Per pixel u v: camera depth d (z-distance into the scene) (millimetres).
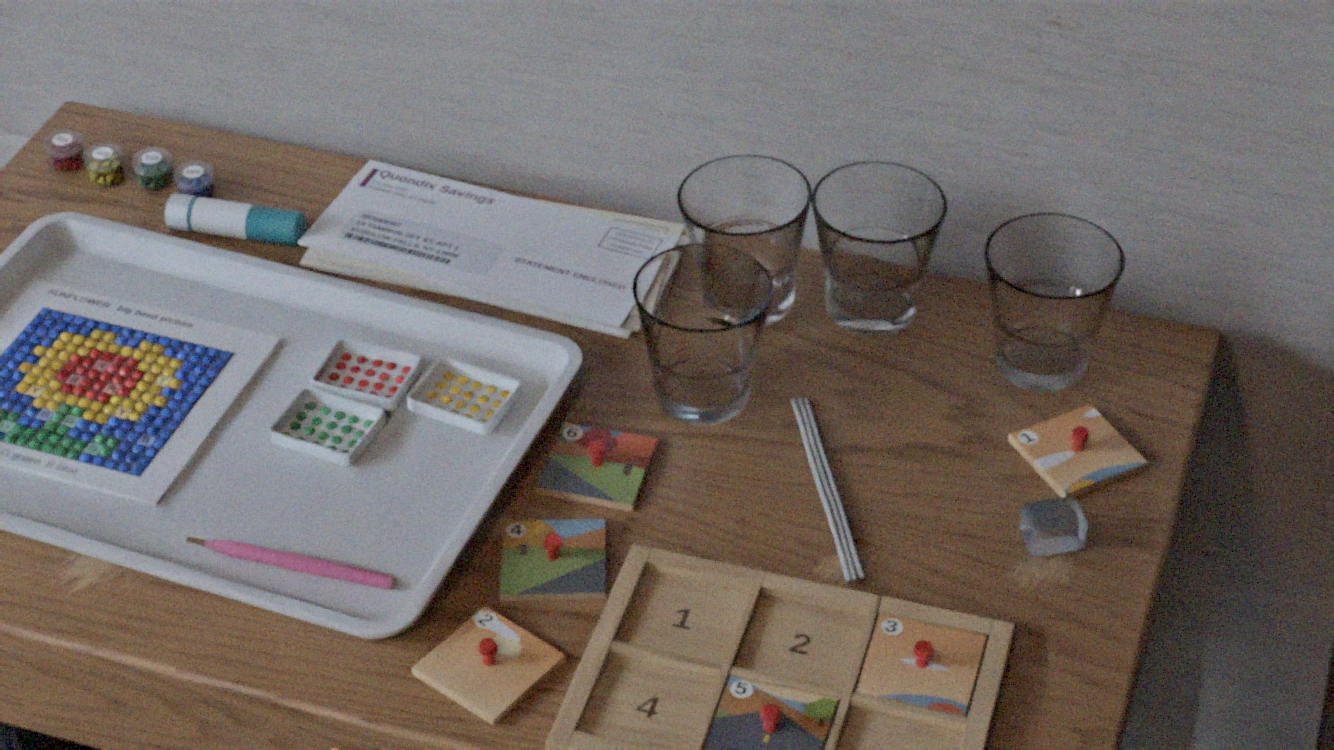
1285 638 1753
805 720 1293
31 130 1844
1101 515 1429
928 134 1572
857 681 1321
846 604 1360
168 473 1447
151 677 1344
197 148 1724
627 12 1589
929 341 1554
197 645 1350
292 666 1337
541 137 1681
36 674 1432
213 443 1474
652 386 1521
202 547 1404
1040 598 1376
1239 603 1746
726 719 1293
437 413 1484
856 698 1305
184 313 1572
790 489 1447
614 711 1306
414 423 1488
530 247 1611
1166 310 1599
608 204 1701
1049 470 1450
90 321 1555
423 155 1728
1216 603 1753
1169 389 1517
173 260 1606
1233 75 1470
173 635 1356
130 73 1772
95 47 1766
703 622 1357
